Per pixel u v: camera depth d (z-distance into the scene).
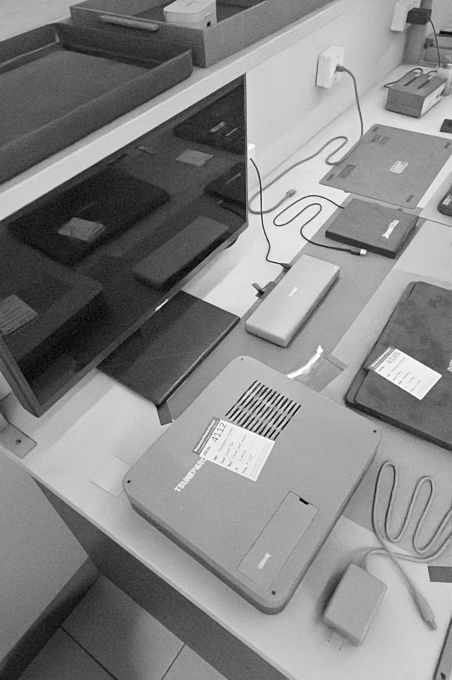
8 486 0.871
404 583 0.566
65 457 0.696
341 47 1.254
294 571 0.526
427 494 0.636
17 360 0.566
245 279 0.939
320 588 0.566
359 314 0.862
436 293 0.863
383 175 1.168
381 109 1.416
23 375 0.583
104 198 0.577
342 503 0.575
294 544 0.545
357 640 0.507
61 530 1.073
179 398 0.757
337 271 0.912
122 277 0.662
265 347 0.820
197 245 0.784
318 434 0.637
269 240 1.018
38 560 1.045
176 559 0.595
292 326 0.817
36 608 1.117
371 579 0.539
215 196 0.771
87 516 0.645
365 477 0.656
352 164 1.210
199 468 0.612
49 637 1.224
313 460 0.613
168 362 0.791
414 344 0.786
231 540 0.551
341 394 0.748
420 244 0.987
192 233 0.759
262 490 0.589
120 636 1.227
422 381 0.736
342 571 0.578
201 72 0.511
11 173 0.372
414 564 0.579
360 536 0.604
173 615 0.939
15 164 0.372
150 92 0.459
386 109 1.405
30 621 1.118
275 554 0.539
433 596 0.556
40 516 0.987
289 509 0.572
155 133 0.604
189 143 0.666
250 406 0.672
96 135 0.422
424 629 0.534
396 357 0.769
